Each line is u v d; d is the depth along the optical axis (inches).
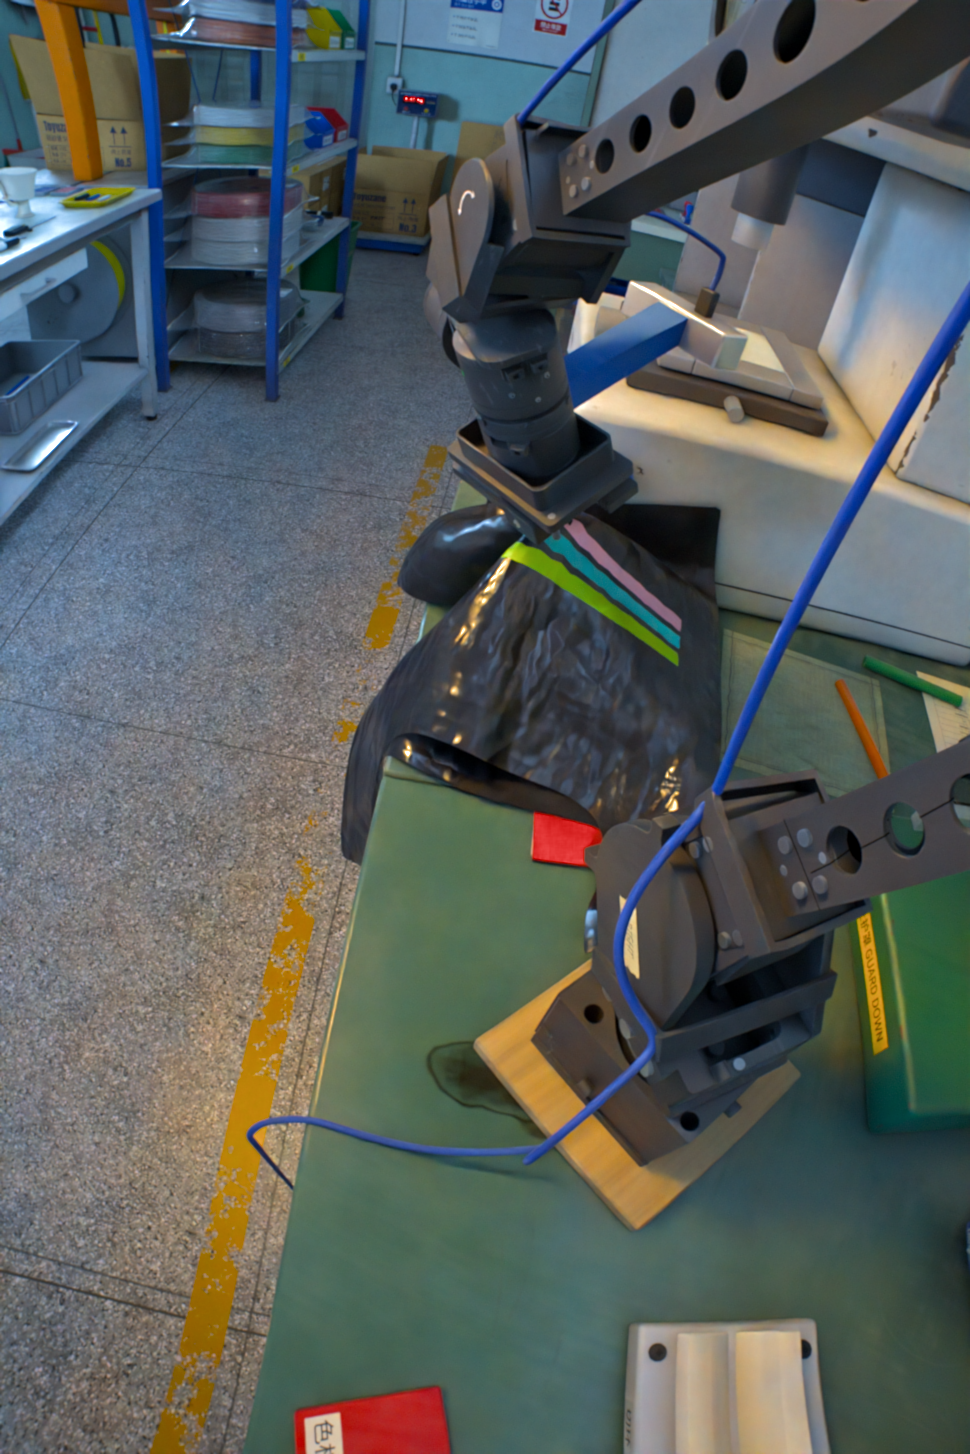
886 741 24.40
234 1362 31.00
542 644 20.88
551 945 17.99
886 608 26.32
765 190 20.65
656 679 21.53
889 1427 11.26
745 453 22.65
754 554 25.42
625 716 21.10
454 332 16.13
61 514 74.52
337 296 113.48
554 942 18.05
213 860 51.93
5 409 67.89
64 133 76.57
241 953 47.84
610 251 12.43
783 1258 13.36
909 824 19.55
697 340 16.95
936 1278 13.10
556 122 10.42
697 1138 14.69
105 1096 39.59
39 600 65.65
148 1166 37.39
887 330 23.84
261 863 52.47
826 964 12.10
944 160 14.32
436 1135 14.61
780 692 25.09
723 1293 12.78
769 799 10.99
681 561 25.86
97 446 84.07
